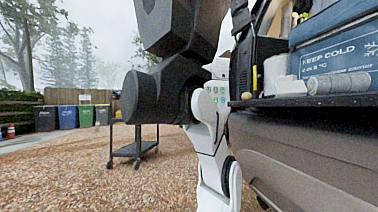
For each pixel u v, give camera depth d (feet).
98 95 25.006
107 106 23.096
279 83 1.952
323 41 2.113
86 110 22.202
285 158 1.849
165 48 1.253
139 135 6.373
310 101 1.357
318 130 1.582
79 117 21.946
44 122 20.743
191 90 1.237
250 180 2.596
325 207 1.516
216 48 1.354
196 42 1.150
